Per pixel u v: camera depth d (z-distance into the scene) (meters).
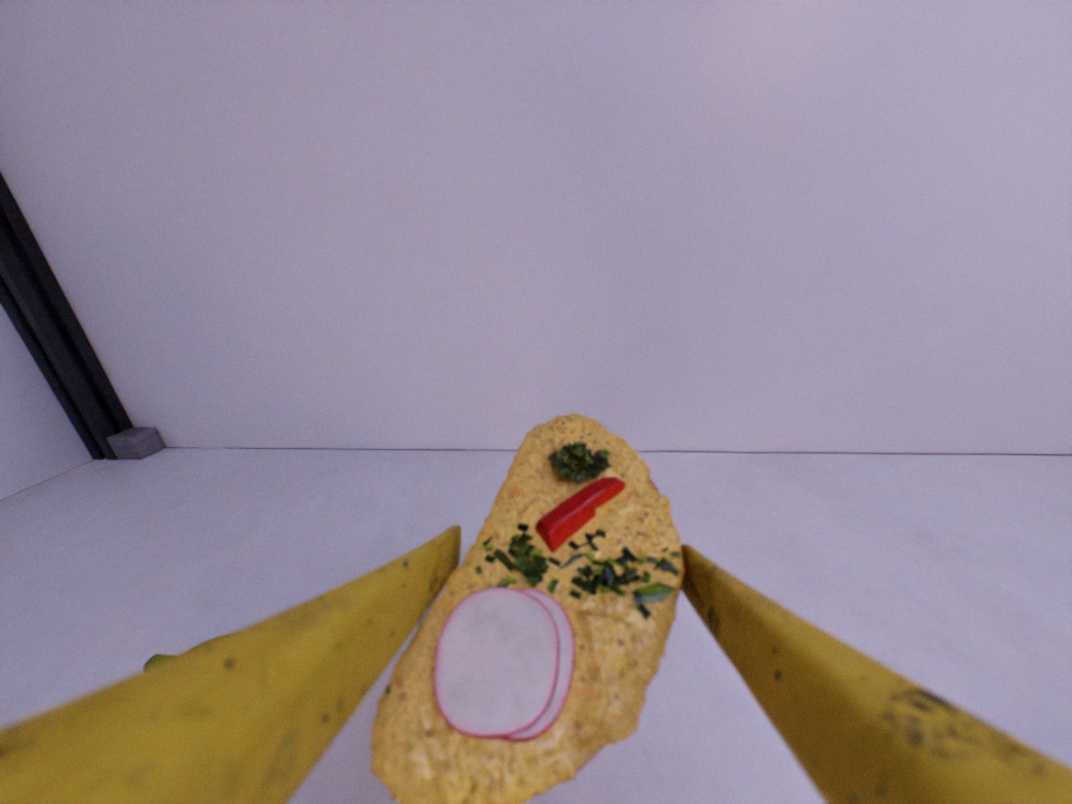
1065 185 0.323
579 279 0.400
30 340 0.465
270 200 0.404
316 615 0.062
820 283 0.375
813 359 0.405
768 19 0.304
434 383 0.468
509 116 0.350
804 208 0.352
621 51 0.322
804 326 0.392
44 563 0.343
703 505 0.368
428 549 0.100
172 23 0.351
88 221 0.437
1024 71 0.298
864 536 0.318
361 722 0.209
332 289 0.436
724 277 0.383
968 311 0.370
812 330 0.393
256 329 0.467
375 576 0.079
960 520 0.329
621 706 0.085
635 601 0.100
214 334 0.477
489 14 0.323
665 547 0.112
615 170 0.357
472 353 0.447
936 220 0.344
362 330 0.451
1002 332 0.373
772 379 0.418
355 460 0.492
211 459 0.517
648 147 0.347
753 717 0.201
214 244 0.431
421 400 0.480
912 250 0.355
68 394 0.499
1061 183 0.323
